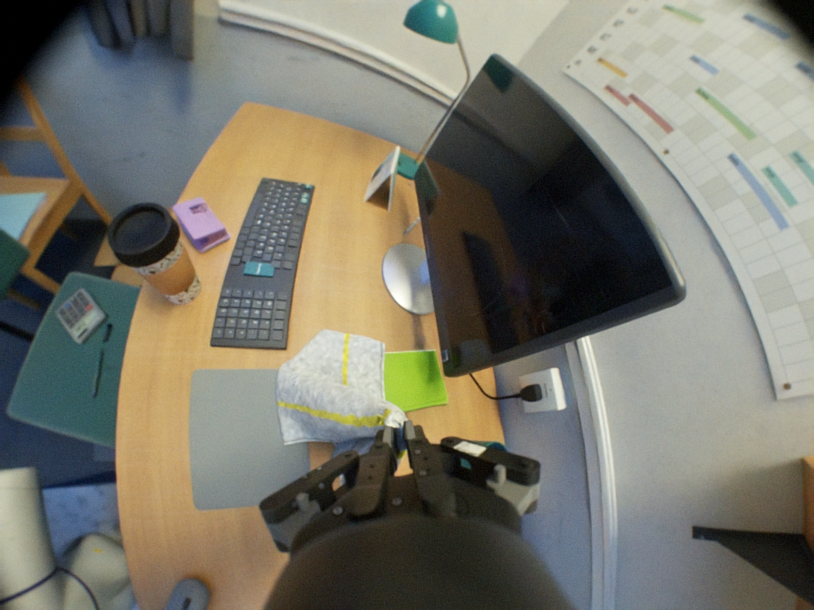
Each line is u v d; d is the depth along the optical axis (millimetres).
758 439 145
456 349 345
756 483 137
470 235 311
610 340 347
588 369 367
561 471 420
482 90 259
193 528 206
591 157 149
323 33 301
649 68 177
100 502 206
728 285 181
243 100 412
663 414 265
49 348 214
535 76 387
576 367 396
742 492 150
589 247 167
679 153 195
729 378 185
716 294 196
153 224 161
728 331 186
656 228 120
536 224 214
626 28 170
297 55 345
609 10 174
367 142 600
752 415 155
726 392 187
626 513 292
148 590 138
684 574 183
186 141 447
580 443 390
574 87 312
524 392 444
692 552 185
